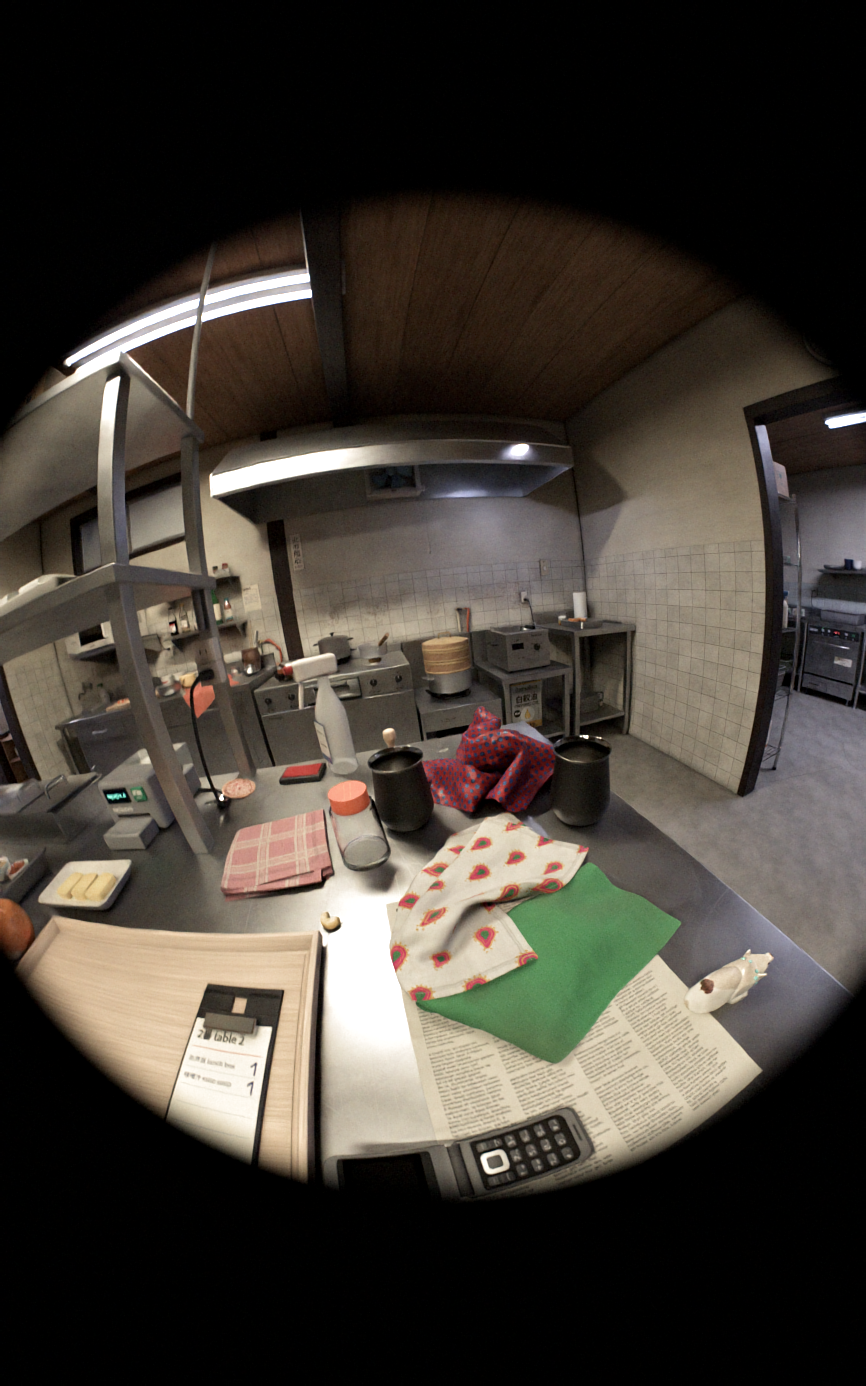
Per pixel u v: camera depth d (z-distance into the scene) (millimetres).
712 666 1537
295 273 581
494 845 367
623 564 2094
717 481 1186
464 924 269
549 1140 83
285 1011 184
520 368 1475
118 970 179
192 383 386
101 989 150
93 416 241
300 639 2264
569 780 373
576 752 423
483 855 350
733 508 1157
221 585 2042
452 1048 161
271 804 517
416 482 2025
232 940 238
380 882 342
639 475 1688
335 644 2076
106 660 1862
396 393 1685
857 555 1748
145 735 331
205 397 1195
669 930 219
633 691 2271
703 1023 130
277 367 1167
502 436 1562
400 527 2210
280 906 306
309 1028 163
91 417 240
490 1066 145
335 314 813
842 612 1856
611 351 1209
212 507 1875
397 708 1921
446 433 1530
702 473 1253
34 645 403
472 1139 91
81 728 1499
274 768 652
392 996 208
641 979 185
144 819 417
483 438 1511
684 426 1226
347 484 2041
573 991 183
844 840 837
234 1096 103
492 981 201
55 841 355
